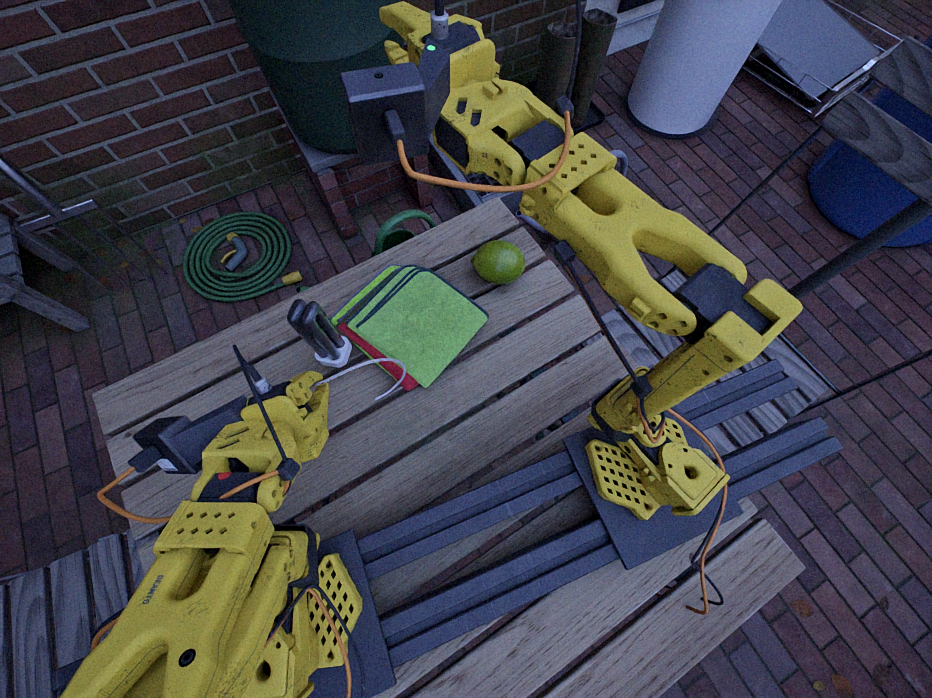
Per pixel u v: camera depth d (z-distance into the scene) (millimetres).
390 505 444
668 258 242
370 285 542
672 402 251
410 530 398
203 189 1416
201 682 184
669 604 411
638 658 394
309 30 831
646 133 1634
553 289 548
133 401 486
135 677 197
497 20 1432
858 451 1168
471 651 397
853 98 595
